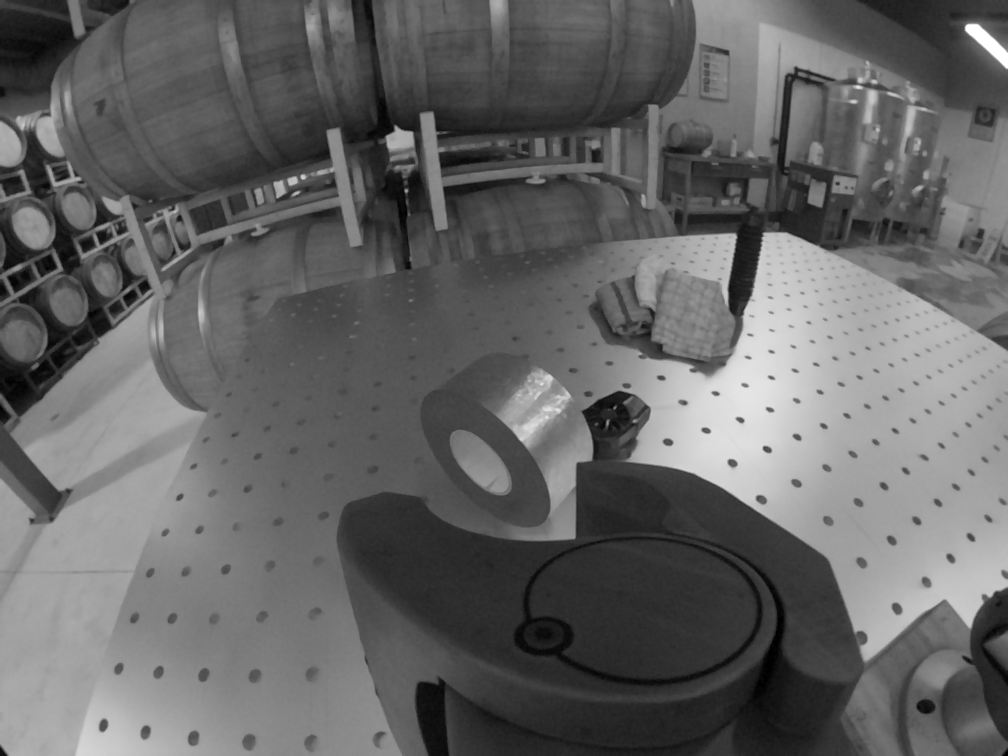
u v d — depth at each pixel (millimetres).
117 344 3103
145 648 219
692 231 4125
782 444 373
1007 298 2583
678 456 381
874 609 209
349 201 1070
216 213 4978
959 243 4242
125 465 1638
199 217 4919
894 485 297
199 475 396
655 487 97
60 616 887
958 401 372
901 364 459
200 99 690
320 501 366
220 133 787
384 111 1826
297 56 724
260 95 753
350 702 210
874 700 148
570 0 750
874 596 217
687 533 71
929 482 287
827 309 617
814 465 341
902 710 133
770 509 311
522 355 558
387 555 71
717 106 3595
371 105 1224
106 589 1033
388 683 69
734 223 4468
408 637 56
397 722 73
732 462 371
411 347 599
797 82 3504
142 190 861
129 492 1477
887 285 708
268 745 177
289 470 402
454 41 794
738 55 3262
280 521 353
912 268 3253
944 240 4360
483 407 265
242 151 875
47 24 2682
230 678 213
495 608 54
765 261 826
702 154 3790
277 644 242
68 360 2984
